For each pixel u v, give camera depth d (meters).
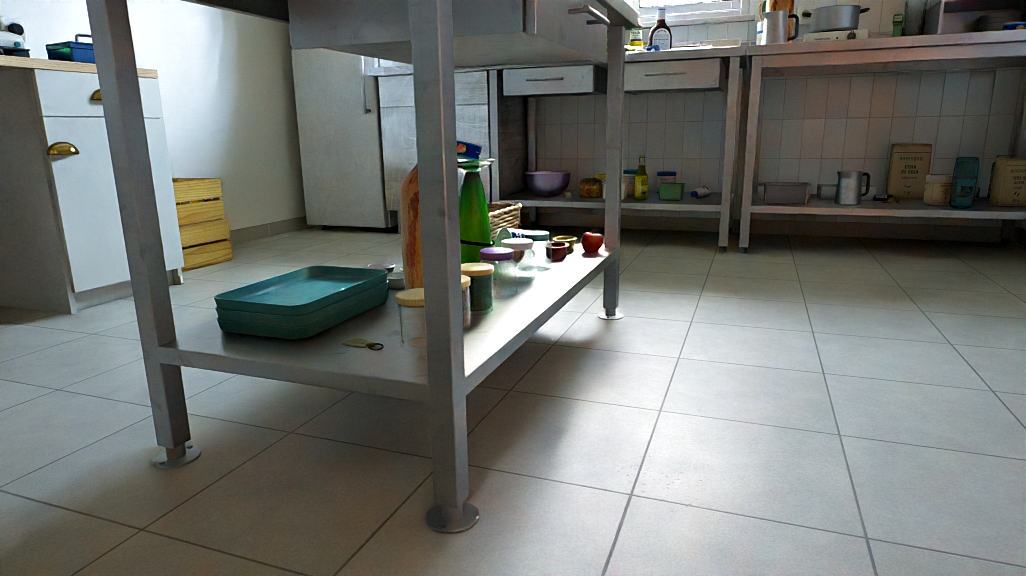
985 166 3.058
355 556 0.872
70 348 1.757
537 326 1.216
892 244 3.089
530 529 0.924
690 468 1.083
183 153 3.075
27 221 2.071
